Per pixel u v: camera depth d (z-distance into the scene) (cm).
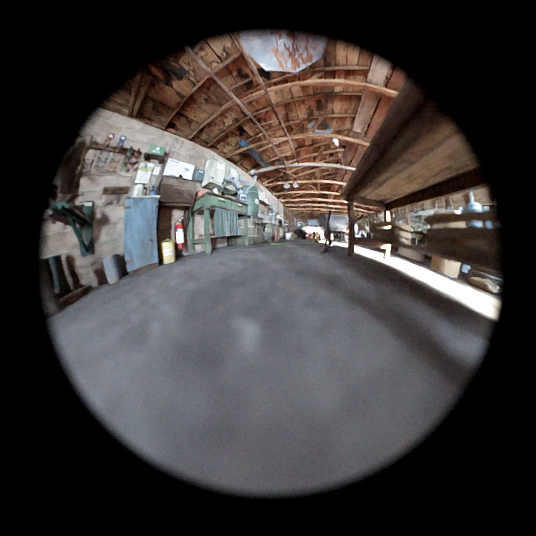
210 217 182.8
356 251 145.9
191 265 79.8
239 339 18.8
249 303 32.4
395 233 39.8
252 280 50.2
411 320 8.5
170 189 73.7
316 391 6.9
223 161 139.7
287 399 6.4
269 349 16.6
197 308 27.3
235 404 5.0
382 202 70.0
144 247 54.5
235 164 205.5
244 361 13.6
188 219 137.1
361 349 11.5
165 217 95.3
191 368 9.0
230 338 18.7
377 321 16.4
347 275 50.5
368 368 6.7
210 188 158.8
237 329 21.6
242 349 16.3
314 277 51.3
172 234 113.9
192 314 24.1
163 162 49.0
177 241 114.6
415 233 117.9
